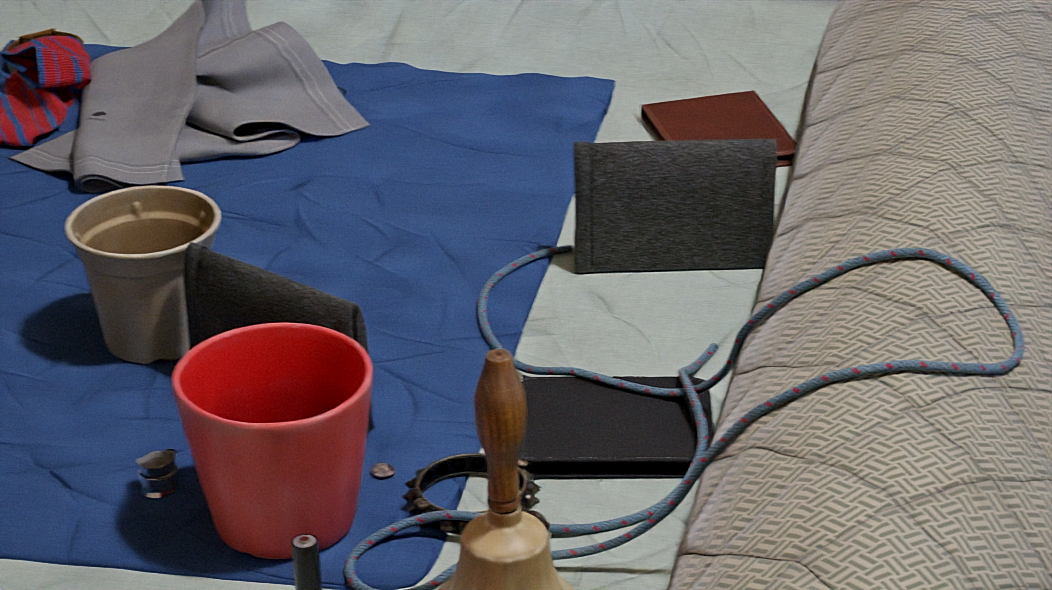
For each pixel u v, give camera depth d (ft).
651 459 4.536
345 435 4.227
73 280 5.279
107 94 6.031
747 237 5.229
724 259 5.253
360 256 5.347
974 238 4.438
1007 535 3.714
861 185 4.729
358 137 5.882
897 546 3.589
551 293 5.192
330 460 4.230
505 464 4.000
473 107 6.024
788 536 3.691
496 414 3.936
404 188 5.629
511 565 4.043
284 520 4.272
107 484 4.565
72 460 4.643
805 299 4.442
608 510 4.466
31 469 4.625
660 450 4.561
